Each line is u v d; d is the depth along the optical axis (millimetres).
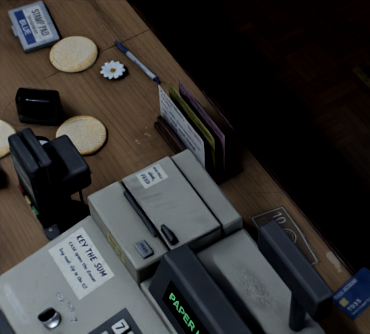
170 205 1559
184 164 1613
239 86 3196
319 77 3204
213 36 3318
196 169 1606
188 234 1529
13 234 1803
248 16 3361
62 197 1728
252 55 3266
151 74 1986
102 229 1579
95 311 1536
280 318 1479
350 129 3086
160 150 1893
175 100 1846
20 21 2074
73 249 1592
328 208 2930
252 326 1473
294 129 3094
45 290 1572
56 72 2010
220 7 3389
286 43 3289
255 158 1875
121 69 1991
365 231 2883
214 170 1832
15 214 1826
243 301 1496
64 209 1756
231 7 3387
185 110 1823
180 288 1446
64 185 1656
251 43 3295
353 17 3341
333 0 3387
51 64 2022
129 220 1547
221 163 1839
